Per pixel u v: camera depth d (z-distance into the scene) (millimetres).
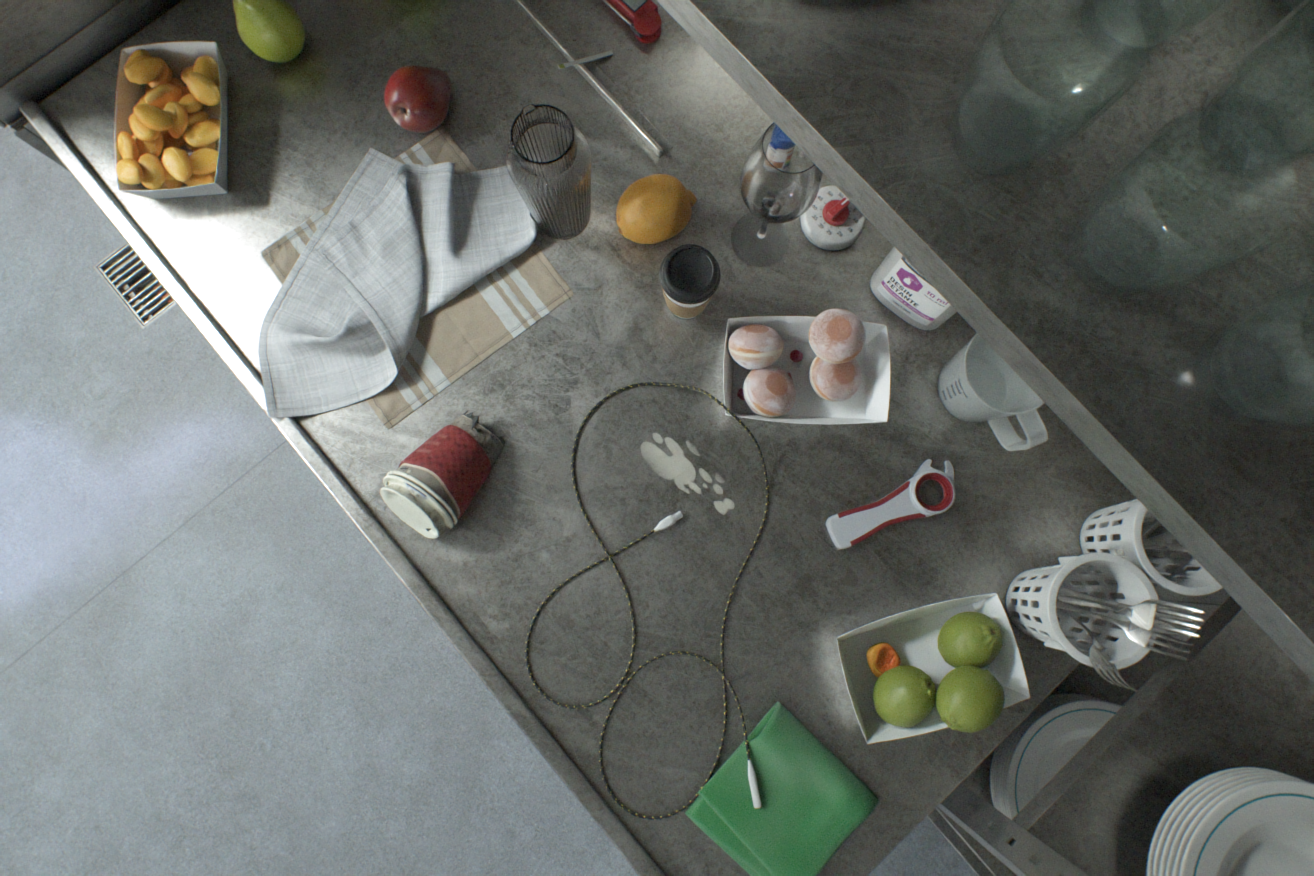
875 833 869
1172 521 456
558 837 1675
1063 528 926
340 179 986
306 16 1022
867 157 471
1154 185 471
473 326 956
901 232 476
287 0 1026
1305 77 484
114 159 987
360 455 930
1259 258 464
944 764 882
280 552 1765
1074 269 461
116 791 1679
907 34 485
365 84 1008
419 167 981
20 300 1852
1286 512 440
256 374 935
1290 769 838
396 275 949
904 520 915
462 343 952
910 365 956
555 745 869
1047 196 469
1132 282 461
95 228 1883
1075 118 477
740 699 890
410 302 940
